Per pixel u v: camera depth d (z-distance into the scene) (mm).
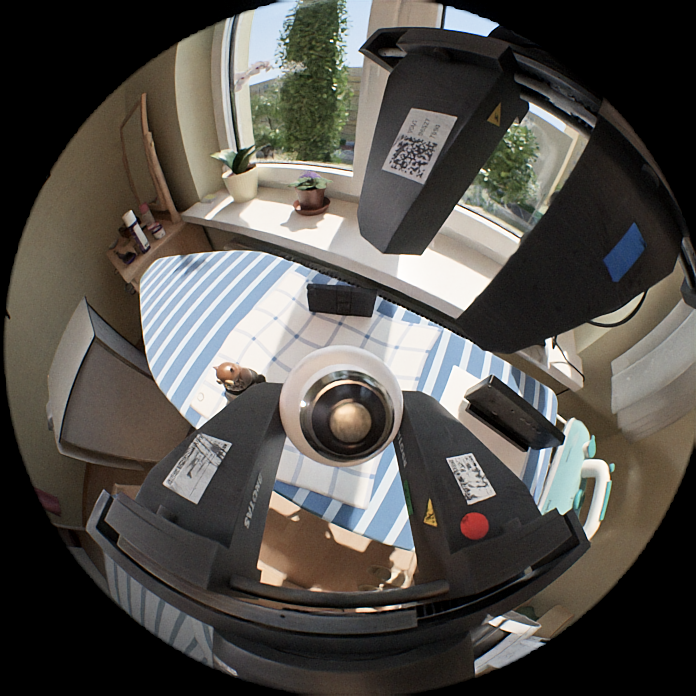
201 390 287
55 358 224
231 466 50
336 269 672
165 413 724
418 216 52
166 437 751
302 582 664
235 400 78
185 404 274
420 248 69
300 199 521
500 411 257
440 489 50
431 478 54
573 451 236
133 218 412
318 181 490
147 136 225
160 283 384
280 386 90
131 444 521
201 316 348
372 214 55
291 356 326
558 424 694
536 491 236
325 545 802
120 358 437
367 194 54
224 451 54
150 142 261
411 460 70
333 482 248
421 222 56
